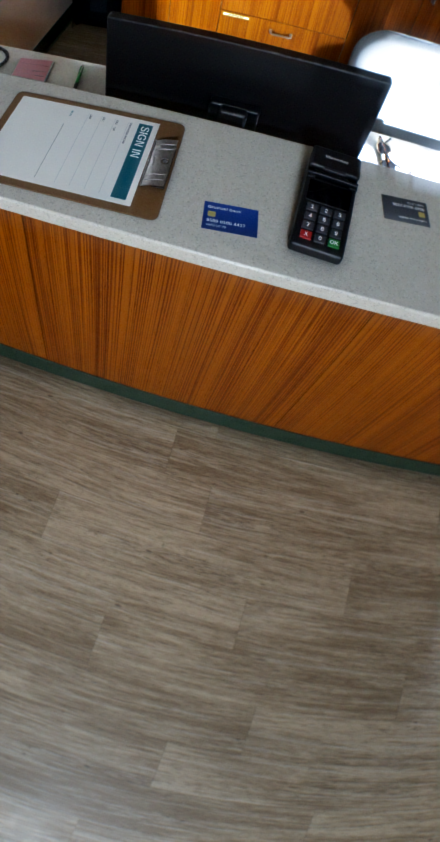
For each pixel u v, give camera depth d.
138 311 1.223
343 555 1.316
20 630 1.176
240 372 1.296
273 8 2.395
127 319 1.268
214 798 0.847
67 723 1.004
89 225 0.802
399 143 1.413
